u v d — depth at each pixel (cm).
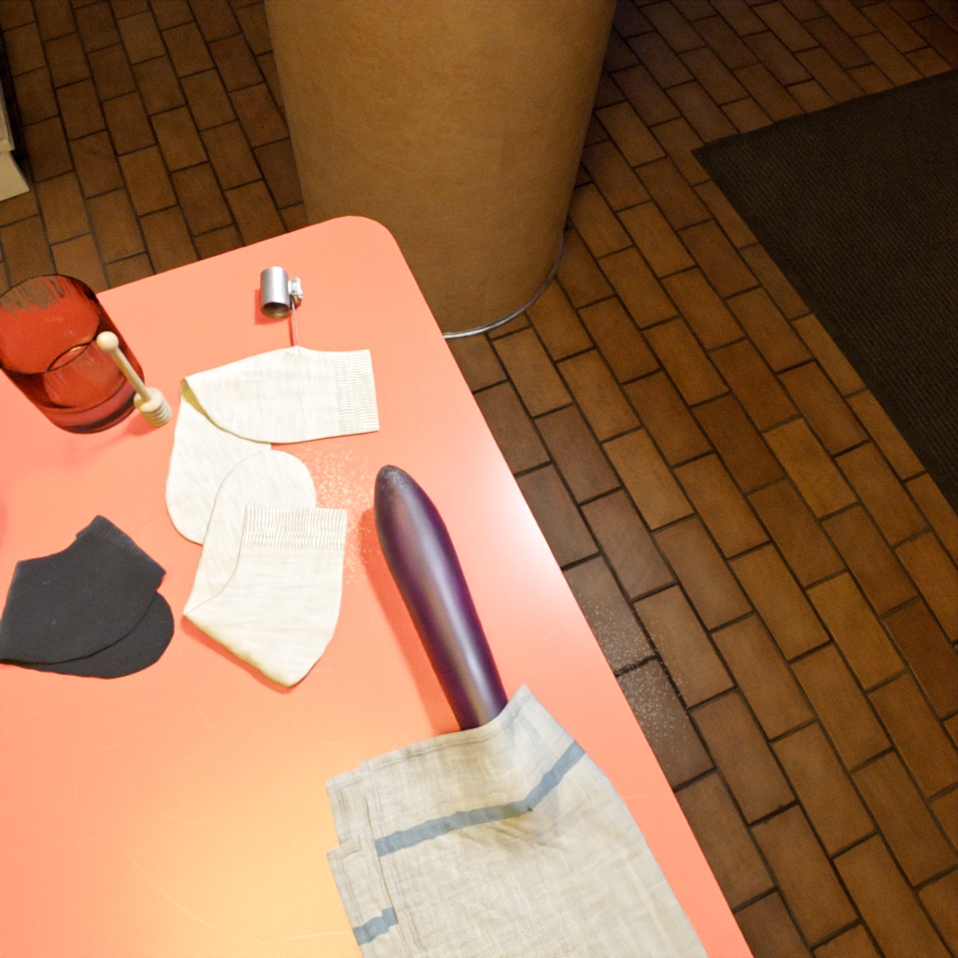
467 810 46.6
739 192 181.4
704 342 164.9
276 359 60.1
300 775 49.2
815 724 133.0
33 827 47.7
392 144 118.5
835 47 204.2
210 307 63.9
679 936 45.0
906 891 121.8
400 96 110.1
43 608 52.7
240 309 63.8
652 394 159.7
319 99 118.1
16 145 187.9
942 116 193.4
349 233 67.1
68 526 56.0
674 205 180.3
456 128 114.6
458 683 47.8
